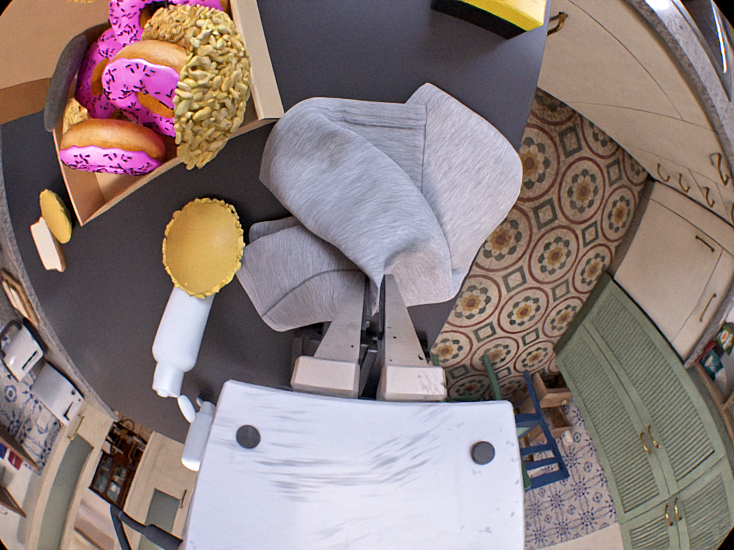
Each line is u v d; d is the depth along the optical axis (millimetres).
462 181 175
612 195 988
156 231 230
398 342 91
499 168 164
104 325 327
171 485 1398
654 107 270
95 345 372
